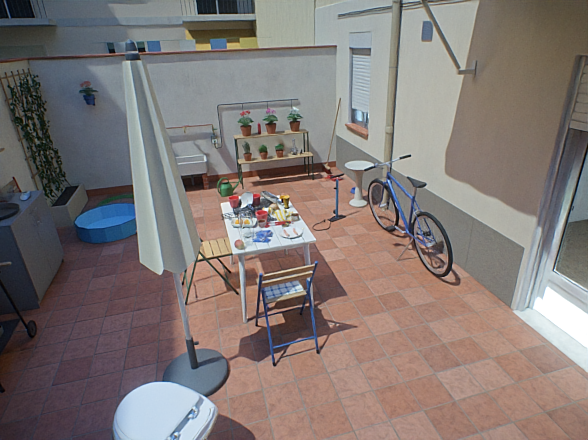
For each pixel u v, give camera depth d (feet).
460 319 11.063
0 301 11.727
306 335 10.664
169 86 19.898
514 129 10.358
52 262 13.428
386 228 14.538
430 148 14.207
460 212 13.028
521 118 10.086
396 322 11.032
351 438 7.900
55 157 19.261
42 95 18.530
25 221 11.890
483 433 7.906
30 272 11.721
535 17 9.267
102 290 12.917
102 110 19.485
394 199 14.459
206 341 10.578
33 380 9.531
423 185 12.371
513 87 10.190
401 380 9.180
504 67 10.382
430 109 13.861
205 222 17.488
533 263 10.546
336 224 16.889
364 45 18.147
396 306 11.678
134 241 16.034
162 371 9.661
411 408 8.487
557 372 9.252
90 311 11.924
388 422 8.201
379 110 17.624
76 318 11.648
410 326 10.862
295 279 9.456
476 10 11.055
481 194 11.950
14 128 15.499
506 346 10.060
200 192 20.984
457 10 11.801
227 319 11.382
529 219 10.308
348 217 17.507
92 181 20.680
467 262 13.052
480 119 11.527
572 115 8.875
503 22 10.199
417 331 10.676
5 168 14.304
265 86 21.214
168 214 7.411
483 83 11.201
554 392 8.748
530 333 10.464
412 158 15.500
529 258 10.616
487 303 11.669
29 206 12.312
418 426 8.093
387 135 16.570
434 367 9.503
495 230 11.565
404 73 15.166
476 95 11.543
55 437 8.124
